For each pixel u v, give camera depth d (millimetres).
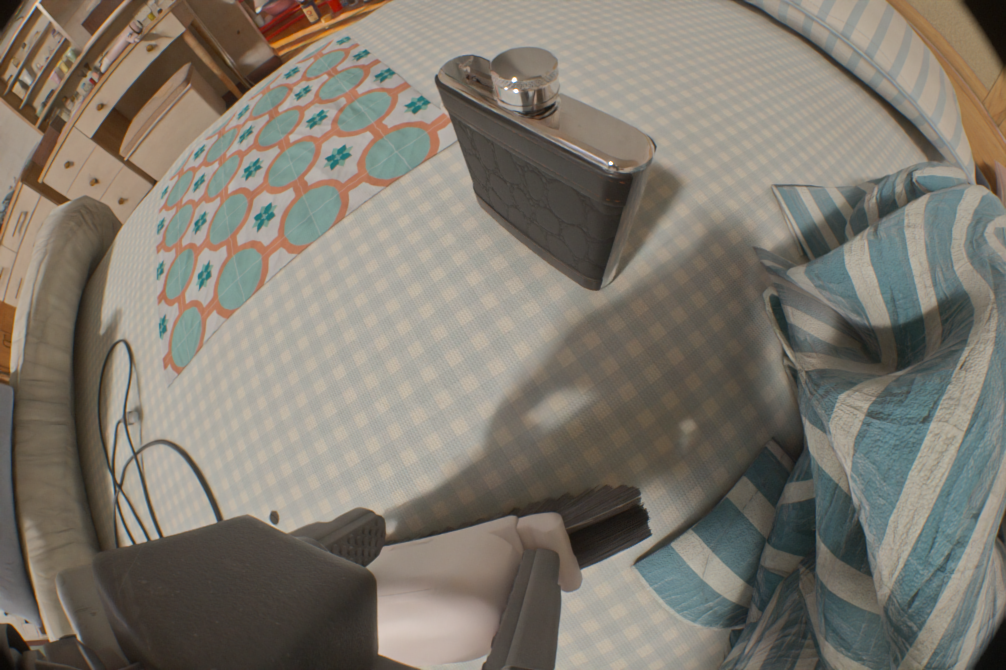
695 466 149
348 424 186
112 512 209
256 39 1103
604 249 134
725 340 164
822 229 157
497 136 113
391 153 231
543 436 169
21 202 442
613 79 218
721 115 198
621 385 169
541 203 134
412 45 275
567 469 163
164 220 285
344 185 231
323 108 268
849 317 87
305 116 271
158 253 271
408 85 253
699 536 131
